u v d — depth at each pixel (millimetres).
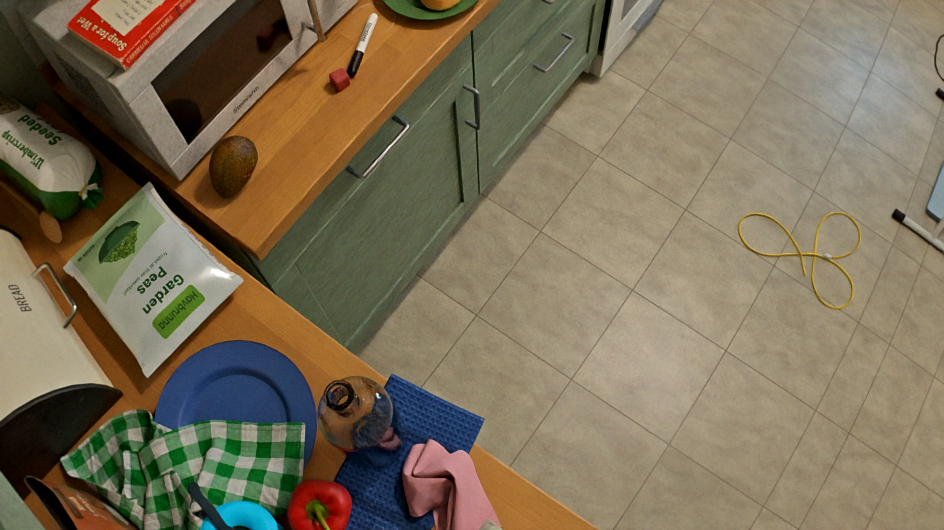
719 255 2062
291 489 922
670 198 2137
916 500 1753
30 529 381
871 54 2365
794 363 1929
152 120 987
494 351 1965
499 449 1861
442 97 1443
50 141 1037
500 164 1978
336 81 1177
